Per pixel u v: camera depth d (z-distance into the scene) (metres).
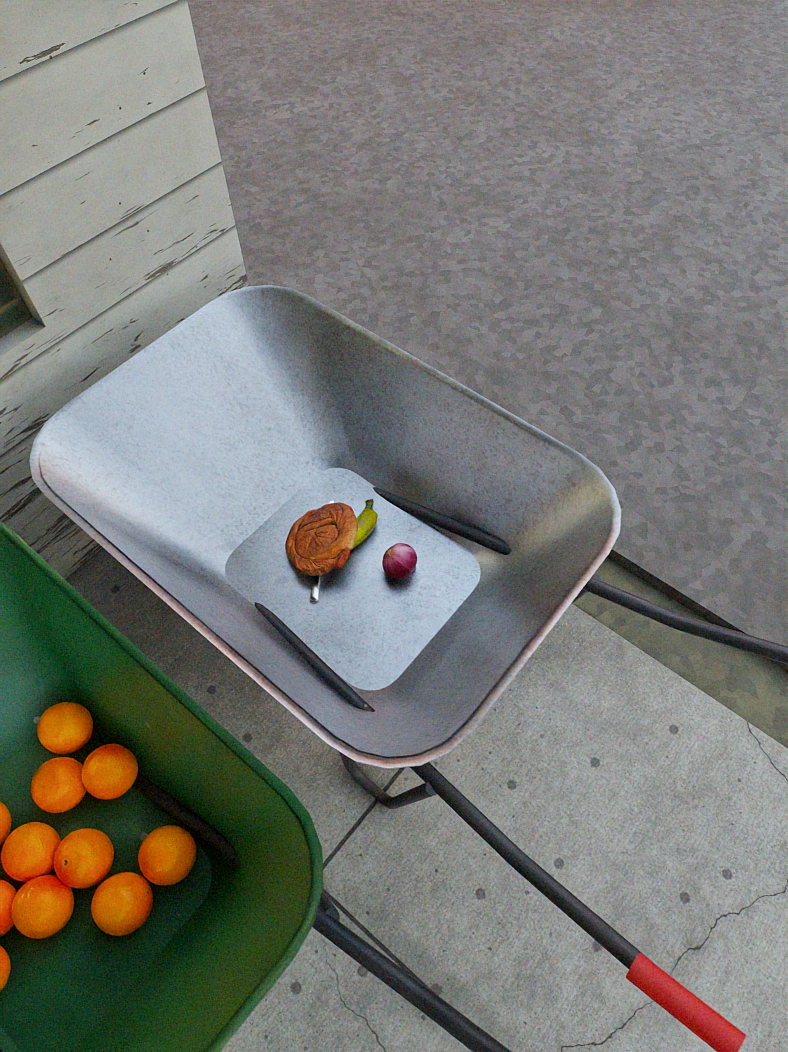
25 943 0.964
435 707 1.002
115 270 1.291
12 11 0.925
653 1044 1.162
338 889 1.296
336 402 1.369
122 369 1.222
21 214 1.094
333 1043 1.168
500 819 1.360
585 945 1.243
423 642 1.204
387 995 1.206
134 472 1.224
